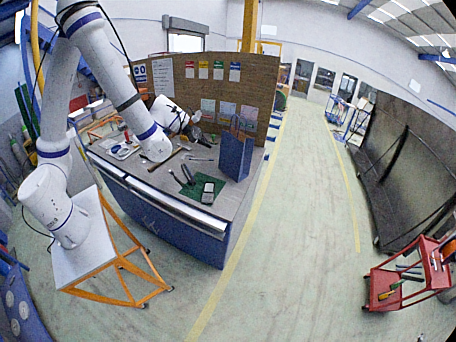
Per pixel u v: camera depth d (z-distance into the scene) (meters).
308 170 2.260
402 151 1.303
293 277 1.096
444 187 0.447
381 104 1.875
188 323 0.800
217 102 0.909
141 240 1.312
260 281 1.090
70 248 0.358
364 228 1.406
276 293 0.999
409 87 4.238
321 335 0.634
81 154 1.347
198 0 4.750
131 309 0.803
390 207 1.434
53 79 0.235
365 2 1.873
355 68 4.527
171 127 0.623
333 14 4.555
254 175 0.776
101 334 0.539
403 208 1.132
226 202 0.628
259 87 0.746
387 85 3.960
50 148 0.326
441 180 0.503
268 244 1.362
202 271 1.152
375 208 1.441
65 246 0.344
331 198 1.815
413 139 1.034
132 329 0.670
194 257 1.199
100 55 0.242
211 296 0.989
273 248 1.328
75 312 0.588
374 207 1.455
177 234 0.970
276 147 2.726
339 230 1.431
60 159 0.381
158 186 0.676
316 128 3.711
